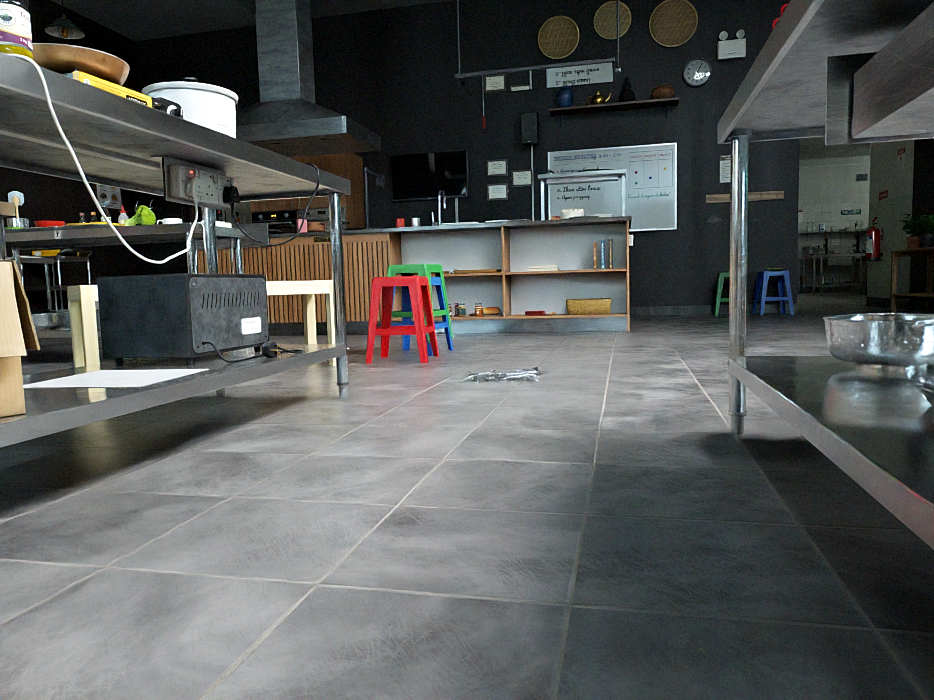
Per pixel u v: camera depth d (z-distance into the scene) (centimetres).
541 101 794.4
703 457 155.1
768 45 113.8
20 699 69.3
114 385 154.8
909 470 70.7
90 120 141.9
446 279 601.3
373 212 854.9
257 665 74.3
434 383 285.7
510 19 793.5
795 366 154.3
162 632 82.1
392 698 67.6
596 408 218.8
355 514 123.0
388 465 156.2
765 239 753.3
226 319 208.6
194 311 193.5
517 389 262.9
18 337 116.7
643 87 767.2
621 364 331.9
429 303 386.8
